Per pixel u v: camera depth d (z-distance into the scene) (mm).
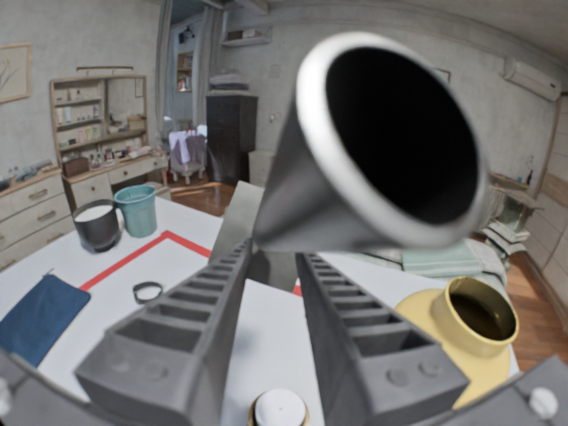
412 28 1786
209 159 3142
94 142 1480
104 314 390
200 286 65
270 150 3166
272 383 336
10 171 790
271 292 559
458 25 1532
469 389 120
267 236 71
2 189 602
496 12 1021
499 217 1163
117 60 1395
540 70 1130
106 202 625
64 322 312
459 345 147
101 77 1245
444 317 172
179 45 3018
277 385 333
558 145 1327
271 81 2747
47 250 513
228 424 251
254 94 2915
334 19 2098
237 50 2722
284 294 557
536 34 900
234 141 2855
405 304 238
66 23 777
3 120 631
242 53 2717
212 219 874
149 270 563
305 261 96
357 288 69
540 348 774
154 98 1968
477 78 1709
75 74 1083
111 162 1430
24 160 893
